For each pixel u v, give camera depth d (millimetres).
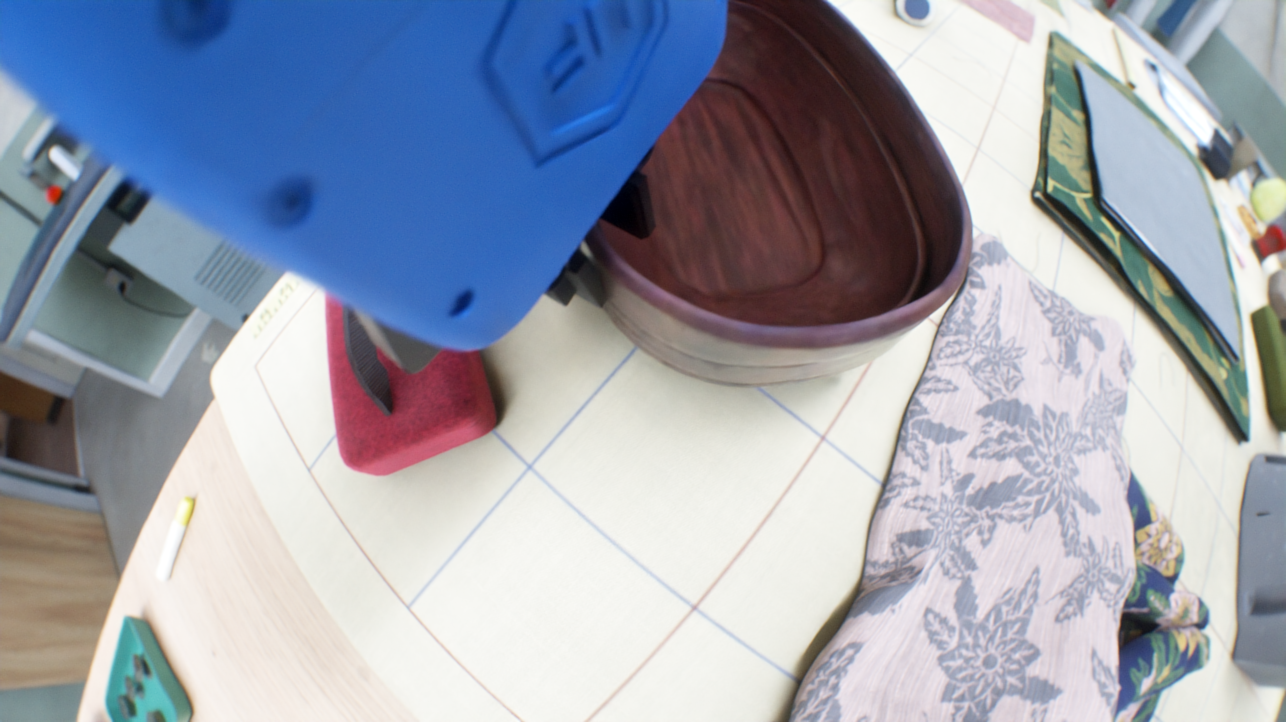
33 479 598
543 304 231
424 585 180
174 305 1057
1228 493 164
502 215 59
